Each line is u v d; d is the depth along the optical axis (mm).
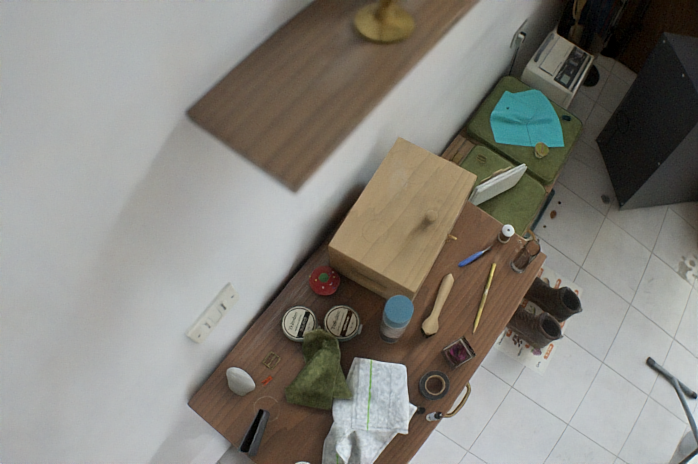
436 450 1702
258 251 879
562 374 1808
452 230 1139
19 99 294
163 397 876
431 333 1009
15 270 379
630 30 2247
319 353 997
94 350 576
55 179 375
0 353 404
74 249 447
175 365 843
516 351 1853
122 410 744
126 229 511
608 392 1765
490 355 1850
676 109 1535
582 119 2314
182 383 923
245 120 478
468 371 1007
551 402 1762
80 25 306
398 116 1100
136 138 445
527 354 1846
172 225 591
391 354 1025
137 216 517
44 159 351
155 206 537
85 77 343
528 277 1091
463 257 1112
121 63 370
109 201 460
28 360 455
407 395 963
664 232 2058
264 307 1092
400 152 1065
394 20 520
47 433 557
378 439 944
